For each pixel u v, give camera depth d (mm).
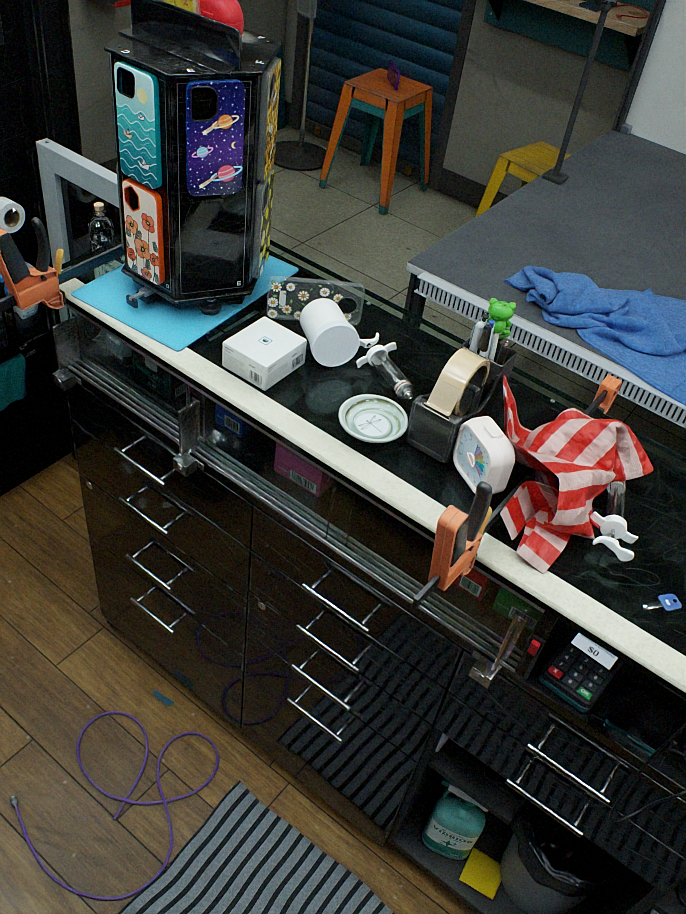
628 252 2147
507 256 2056
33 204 1878
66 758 1776
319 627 1350
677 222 2311
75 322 1389
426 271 1962
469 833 1536
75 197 1778
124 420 1406
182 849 1662
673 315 1939
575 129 3350
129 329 1252
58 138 1814
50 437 2326
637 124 2733
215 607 1556
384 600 1194
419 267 1970
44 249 1228
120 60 1065
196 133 1076
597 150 2618
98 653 1969
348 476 1088
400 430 1128
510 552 1016
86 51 3152
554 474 1077
